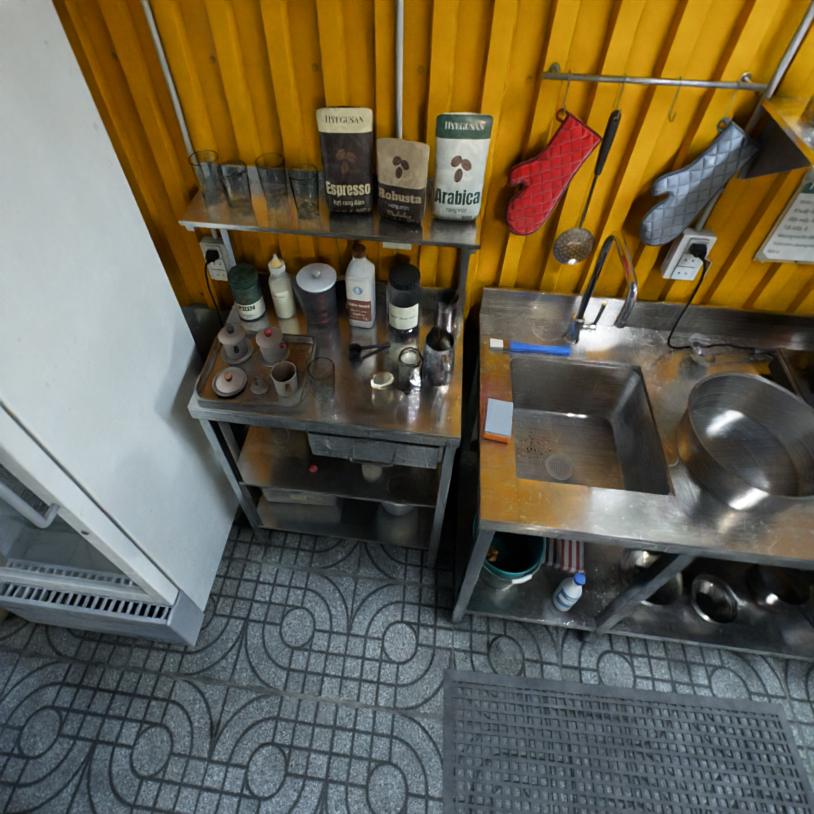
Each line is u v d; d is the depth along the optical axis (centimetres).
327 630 170.7
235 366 129.3
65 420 94.7
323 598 177.3
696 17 88.8
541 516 104.0
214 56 105.8
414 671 163.0
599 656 166.0
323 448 127.0
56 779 145.3
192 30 102.7
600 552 170.3
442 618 173.2
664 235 113.6
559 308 137.5
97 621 151.4
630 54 96.0
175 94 109.7
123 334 110.4
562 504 105.7
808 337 134.0
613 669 163.6
